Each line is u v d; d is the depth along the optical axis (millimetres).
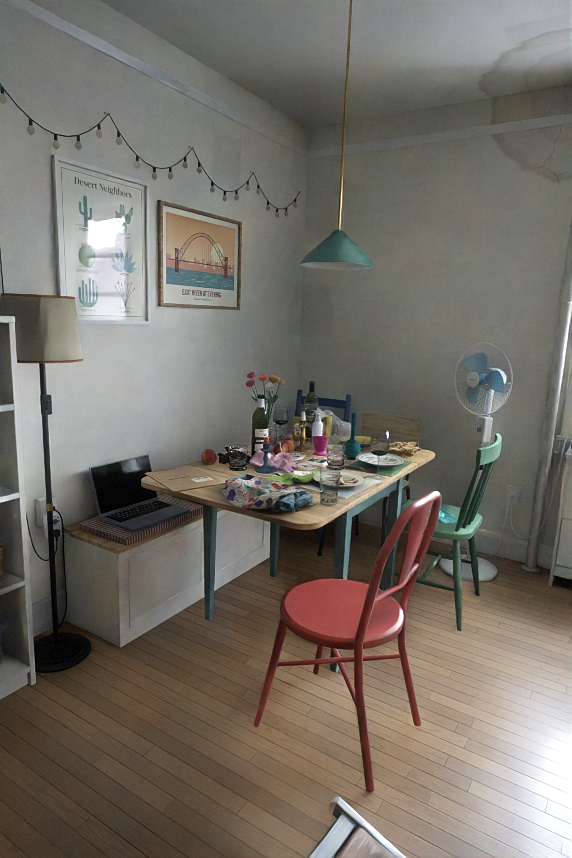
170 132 2653
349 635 1681
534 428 3187
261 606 2708
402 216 3411
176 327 2868
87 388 2453
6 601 2081
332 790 1668
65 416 2377
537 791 1693
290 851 1472
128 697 2034
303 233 3771
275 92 3096
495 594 2920
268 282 3504
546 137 2940
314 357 3888
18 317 1883
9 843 1464
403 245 3434
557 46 2468
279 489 2003
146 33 2457
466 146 3156
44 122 2117
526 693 2143
